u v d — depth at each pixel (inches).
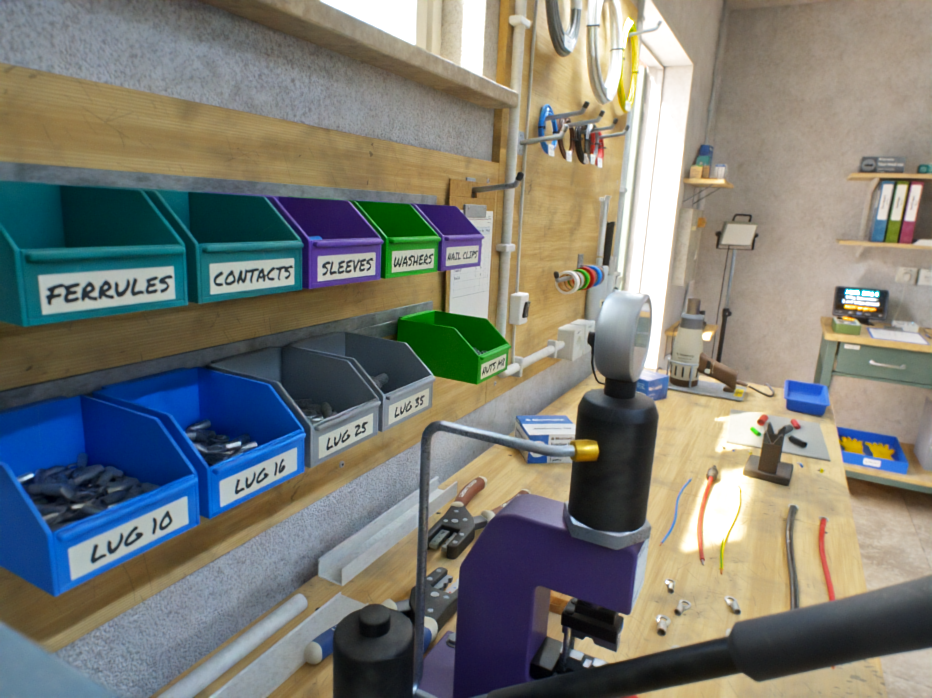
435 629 26.61
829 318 137.20
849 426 143.27
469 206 40.50
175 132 21.73
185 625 26.34
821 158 136.44
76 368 19.88
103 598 21.94
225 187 23.77
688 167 121.17
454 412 44.49
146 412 18.83
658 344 121.45
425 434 19.69
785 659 12.02
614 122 56.72
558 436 46.23
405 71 32.53
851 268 137.51
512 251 49.41
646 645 27.40
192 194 21.85
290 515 30.24
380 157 32.35
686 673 13.24
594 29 54.67
